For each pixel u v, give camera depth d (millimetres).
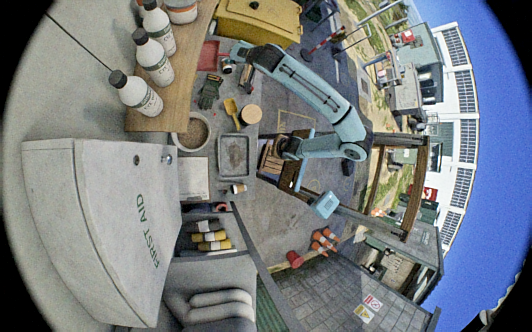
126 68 205
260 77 872
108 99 174
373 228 449
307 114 2122
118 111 224
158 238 248
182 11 216
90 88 111
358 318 1104
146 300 118
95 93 128
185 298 361
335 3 1198
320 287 1886
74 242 52
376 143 553
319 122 2258
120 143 132
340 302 1487
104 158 99
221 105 793
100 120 163
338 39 2067
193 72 331
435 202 3714
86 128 125
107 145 104
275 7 652
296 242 2422
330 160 2500
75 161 58
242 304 372
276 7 655
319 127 2271
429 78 3817
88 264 60
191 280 371
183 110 341
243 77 765
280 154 846
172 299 335
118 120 232
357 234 3714
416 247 2496
